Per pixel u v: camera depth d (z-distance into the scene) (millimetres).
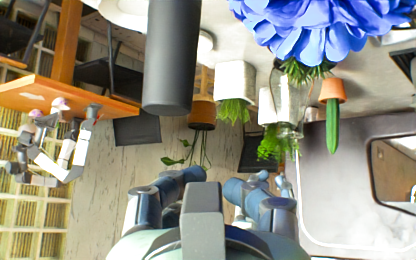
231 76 1098
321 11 424
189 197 144
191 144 3909
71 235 2841
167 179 249
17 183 2577
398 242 1163
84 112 2516
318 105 1468
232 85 1090
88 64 2619
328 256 1280
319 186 1343
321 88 1281
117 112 2455
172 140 3707
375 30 432
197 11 607
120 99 2512
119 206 3184
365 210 1237
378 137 1258
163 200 234
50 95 2181
